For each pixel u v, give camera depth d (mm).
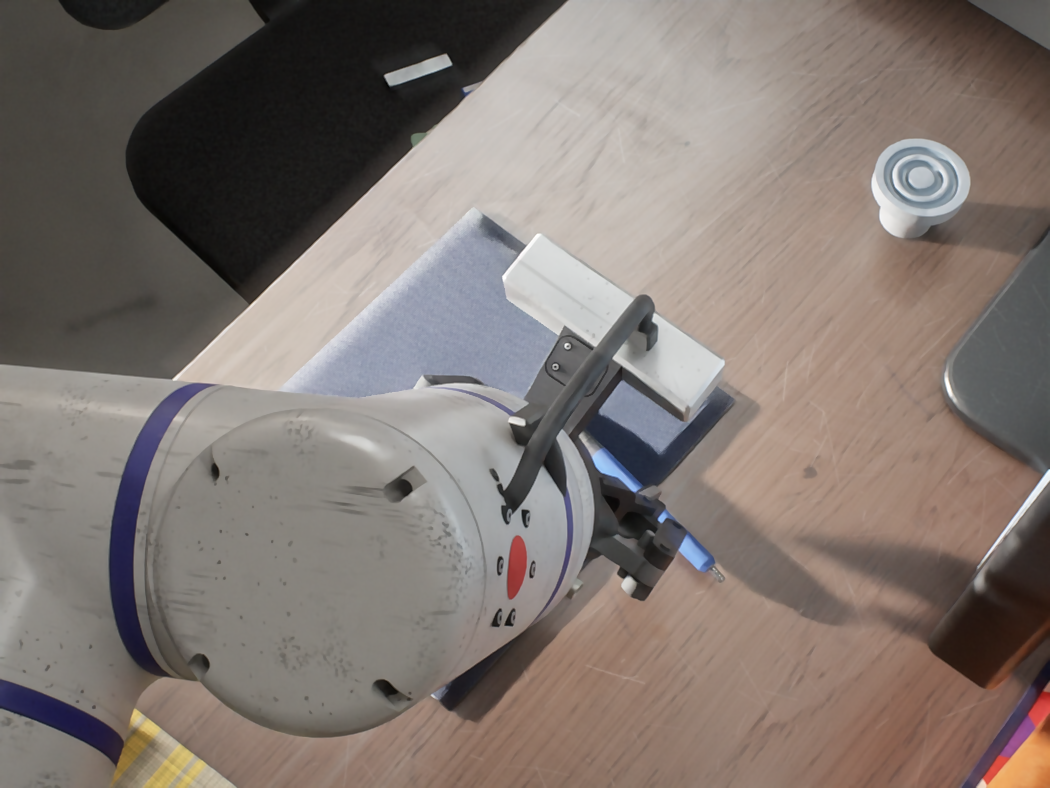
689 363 629
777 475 838
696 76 953
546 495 561
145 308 1722
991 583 606
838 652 795
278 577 483
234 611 488
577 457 624
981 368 854
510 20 1312
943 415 855
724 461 841
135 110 1838
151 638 515
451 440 514
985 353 858
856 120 940
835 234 905
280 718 486
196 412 525
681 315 880
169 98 1292
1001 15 969
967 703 785
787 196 916
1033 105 947
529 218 906
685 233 903
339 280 886
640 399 853
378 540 473
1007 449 840
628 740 774
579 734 775
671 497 831
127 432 521
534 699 782
